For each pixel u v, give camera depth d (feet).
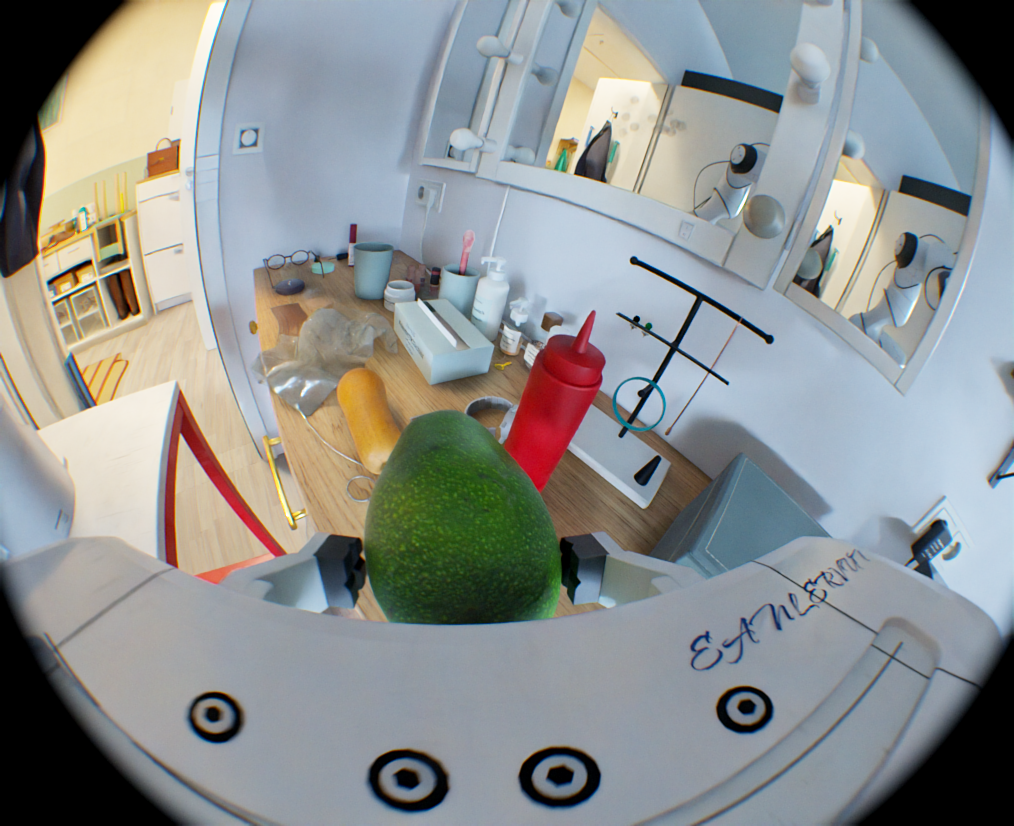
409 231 2.743
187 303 4.971
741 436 1.219
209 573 1.412
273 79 1.045
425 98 2.006
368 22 1.116
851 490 0.819
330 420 1.069
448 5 1.306
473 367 1.490
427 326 1.470
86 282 1.888
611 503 1.112
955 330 0.331
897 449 0.628
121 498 0.406
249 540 2.303
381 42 1.339
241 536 2.288
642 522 1.067
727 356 1.188
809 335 0.889
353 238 2.150
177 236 3.823
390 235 2.811
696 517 0.778
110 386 2.419
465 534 0.225
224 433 3.114
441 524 0.228
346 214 2.342
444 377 1.414
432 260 2.584
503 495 0.265
